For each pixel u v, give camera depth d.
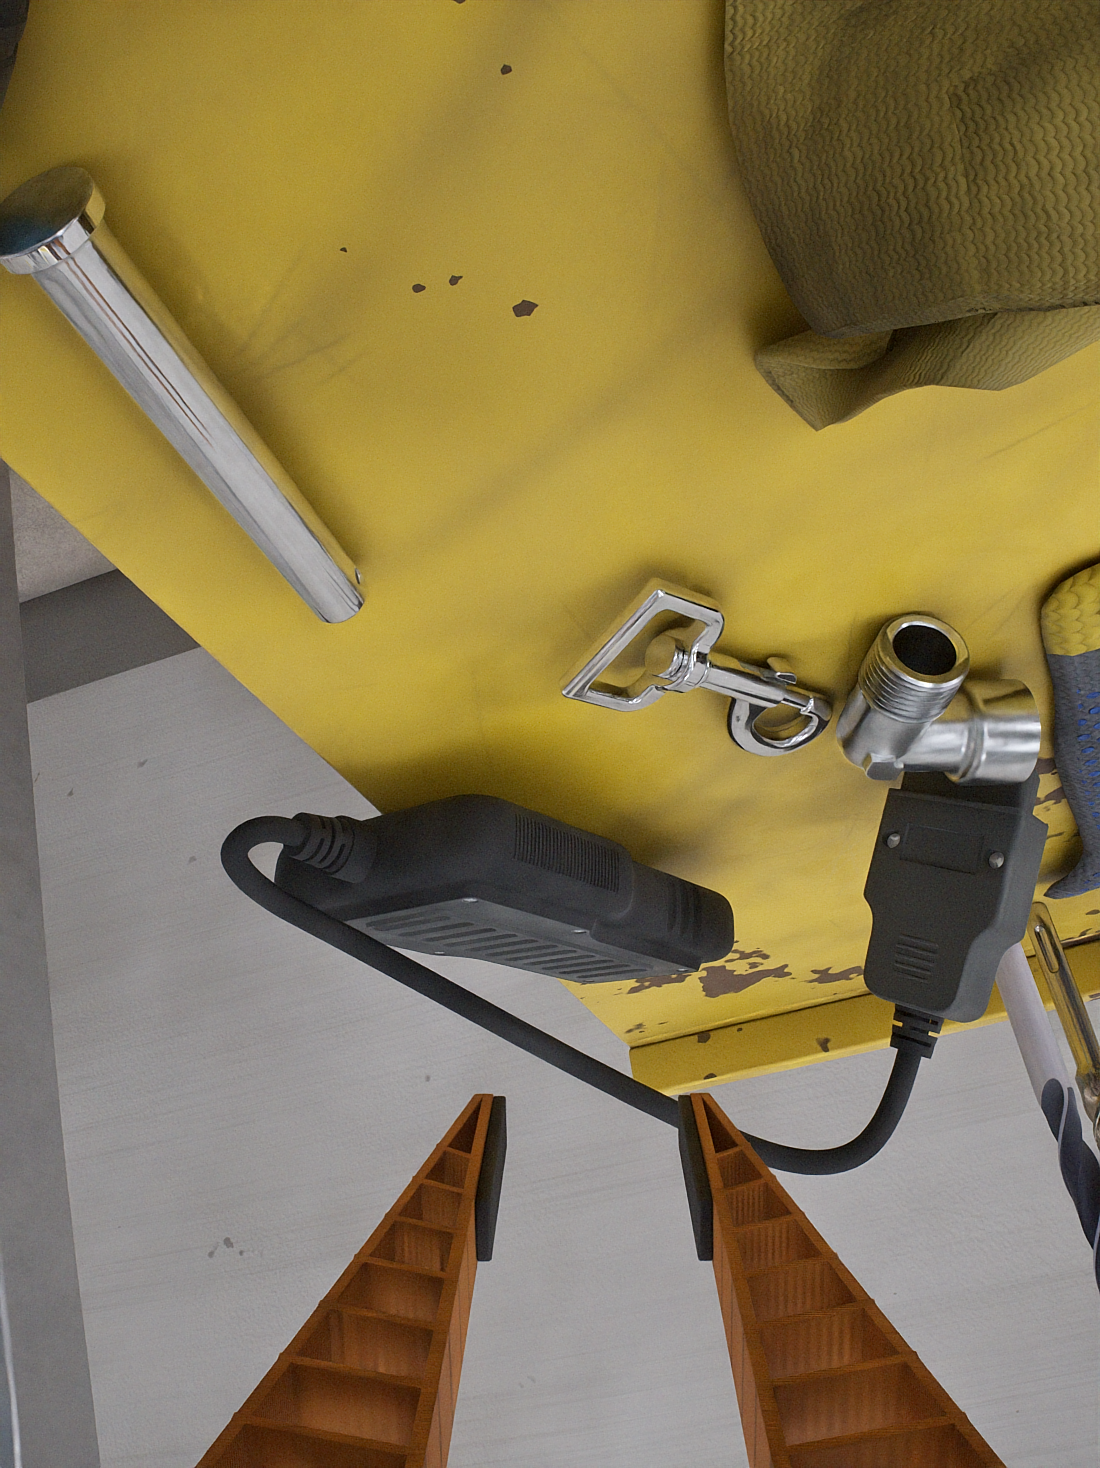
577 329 0.180
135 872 1.188
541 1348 0.857
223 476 0.177
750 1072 0.503
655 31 0.142
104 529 0.202
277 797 1.176
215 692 1.272
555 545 0.222
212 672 1.287
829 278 0.146
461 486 0.205
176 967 1.117
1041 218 0.124
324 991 1.054
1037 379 0.203
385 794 0.295
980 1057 0.856
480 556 0.221
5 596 0.700
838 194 0.137
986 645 0.275
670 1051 0.516
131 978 1.128
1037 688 0.296
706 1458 0.789
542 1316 0.867
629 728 0.284
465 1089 0.969
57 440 0.184
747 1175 0.161
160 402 0.163
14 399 0.176
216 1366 0.924
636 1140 0.906
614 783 0.308
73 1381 0.567
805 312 0.157
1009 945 0.295
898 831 0.307
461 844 0.258
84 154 0.145
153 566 0.211
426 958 1.037
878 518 0.229
